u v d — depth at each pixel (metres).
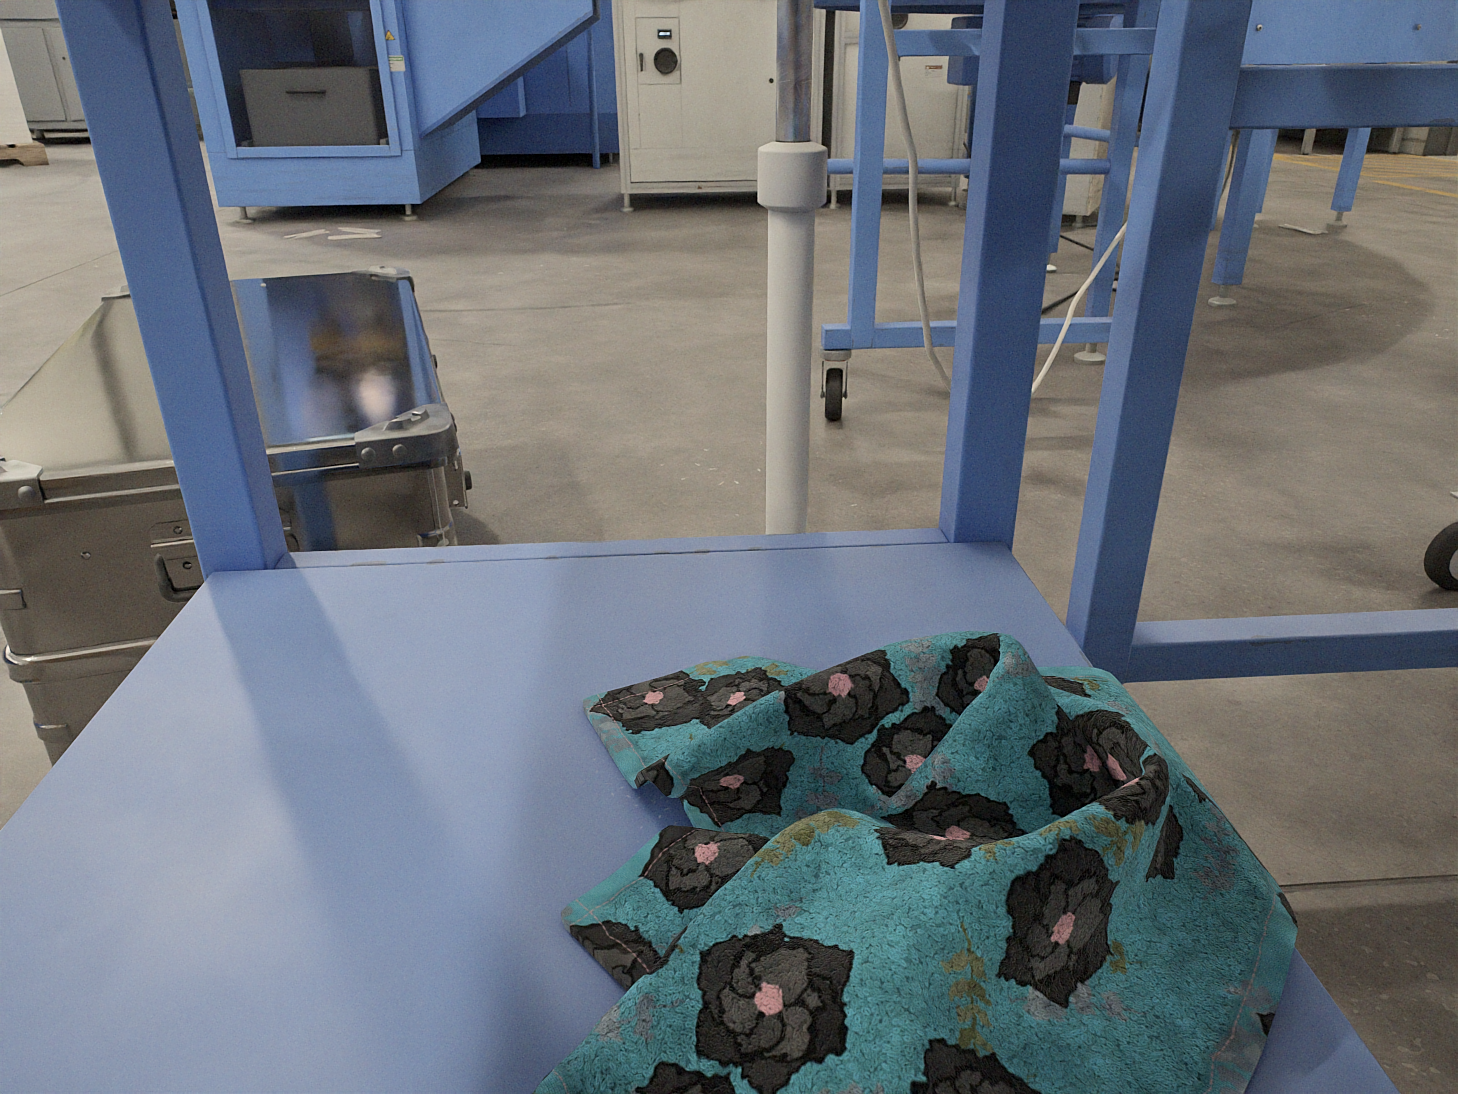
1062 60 0.547
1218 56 0.690
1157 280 0.753
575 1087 0.306
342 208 4.713
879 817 0.409
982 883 0.334
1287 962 0.355
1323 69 0.705
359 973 0.359
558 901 0.388
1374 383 2.205
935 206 4.641
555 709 0.501
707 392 2.181
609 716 0.488
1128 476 0.820
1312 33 2.541
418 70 4.231
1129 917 0.368
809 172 0.786
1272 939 0.364
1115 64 2.286
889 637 0.559
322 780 0.454
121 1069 0.326
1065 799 0.404
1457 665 0.928
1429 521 1.572
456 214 4.520
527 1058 0.328
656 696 0.502
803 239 0.814
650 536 1.543
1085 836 0.346
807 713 0.423
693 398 2.144
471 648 0.552
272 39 4.844
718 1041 0.316
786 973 0.324
